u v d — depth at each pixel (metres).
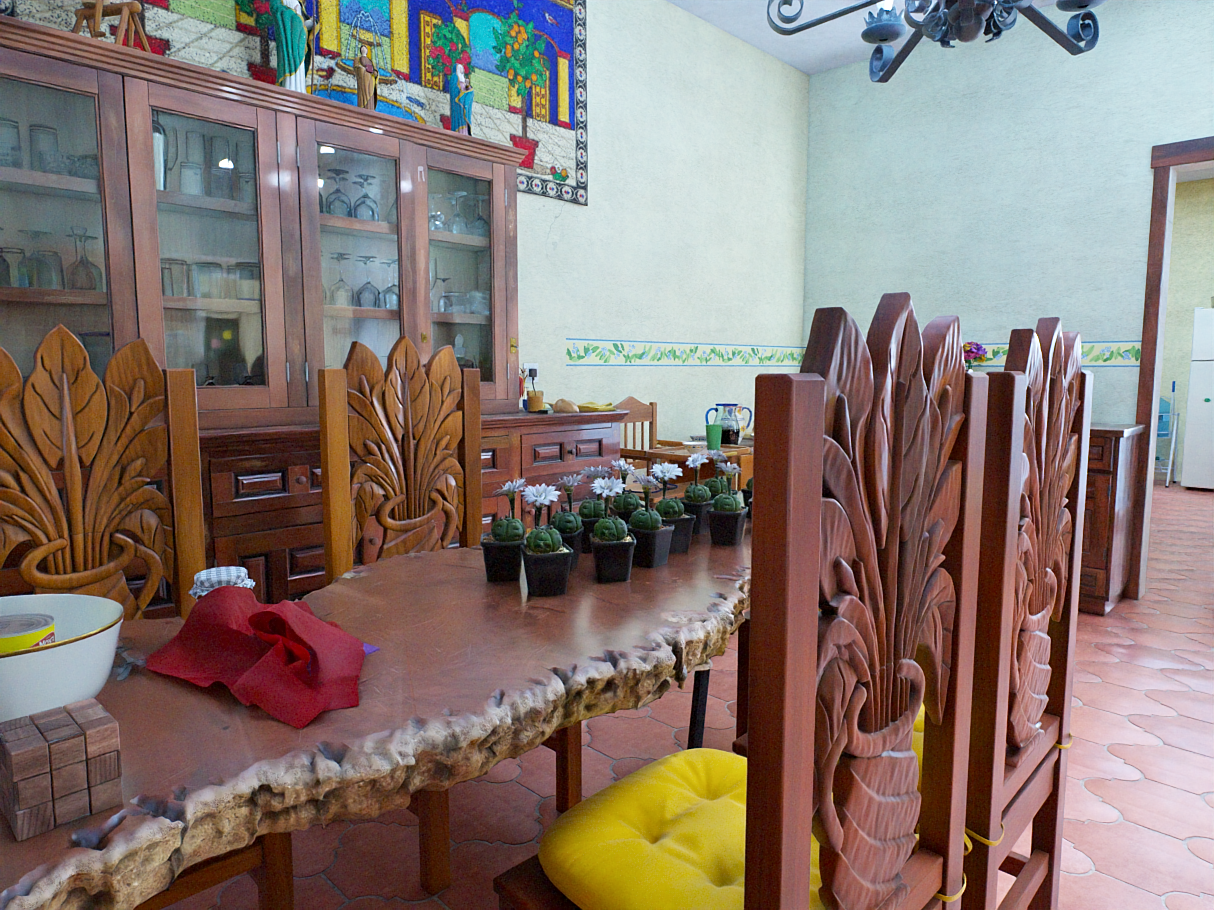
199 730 0.810
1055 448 1.271
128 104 2.043
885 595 0.851
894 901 0.917
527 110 3.299
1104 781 2.158
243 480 2.193
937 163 4.371
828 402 0.730
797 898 0.741
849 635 0.787
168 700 0.883
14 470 1.444
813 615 0.722
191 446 1.643
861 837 0.843
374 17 2.777
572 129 3.483
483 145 2.829
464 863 1.799
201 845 0.696
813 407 0.694
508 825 1.947
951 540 0.982
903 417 0.837
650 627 1.133
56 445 1.484
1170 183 3.636
